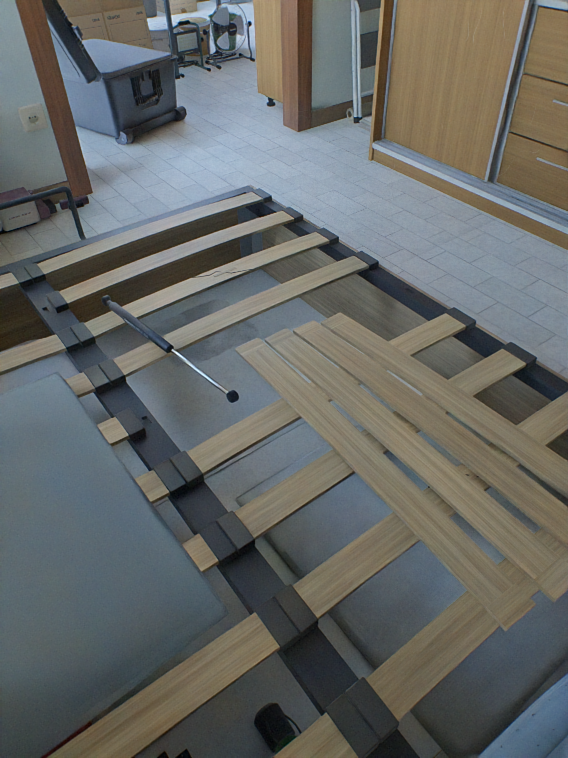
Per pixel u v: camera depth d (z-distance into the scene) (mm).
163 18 4600
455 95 2111
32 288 1300
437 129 2238
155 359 1088
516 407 1180
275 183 2392
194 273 1734
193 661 686
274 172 2470
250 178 2431
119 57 2703
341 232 2086
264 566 793
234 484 1217
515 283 1827
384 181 2384
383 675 673
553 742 449
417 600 1011
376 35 2705
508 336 1637
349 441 910
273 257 1338
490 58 1944
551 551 767
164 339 1107
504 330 1657
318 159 2559
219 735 879
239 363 1498
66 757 615
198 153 2634
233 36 3541
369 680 670
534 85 1899
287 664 716
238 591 773
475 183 2166
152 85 2741
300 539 1096
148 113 2777
